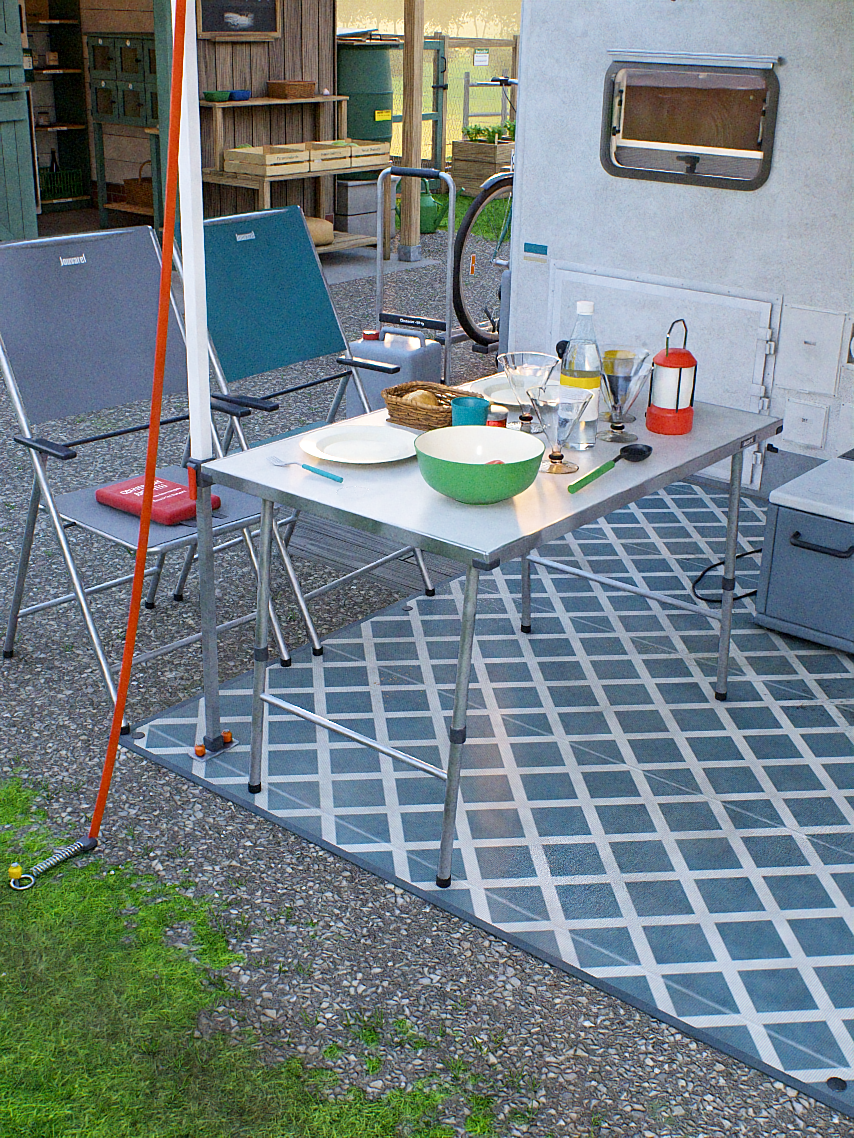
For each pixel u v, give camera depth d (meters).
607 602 3.880
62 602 3.488
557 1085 2.149
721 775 3.021
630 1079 2.165
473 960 2.424
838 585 3.536
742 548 4.292
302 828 2.791
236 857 2.697
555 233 5.024
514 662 3.514
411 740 3.132
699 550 4.268
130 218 10.269
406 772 3.002
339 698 3.312
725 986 2.370
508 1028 2.266
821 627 3.601
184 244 2.646
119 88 9.234
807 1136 2.064
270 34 8.421
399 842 2.752
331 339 3.768
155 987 2.339
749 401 4.701
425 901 2.580
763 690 3.402
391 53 42.452
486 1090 2.136
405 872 2.658
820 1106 2.121
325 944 2.456
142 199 9.634
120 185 10.431
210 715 3.028
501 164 11.669
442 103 11.700
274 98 8.456
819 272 4.435
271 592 3.900
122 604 3.800
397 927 2.506
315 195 9.108
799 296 4.501
